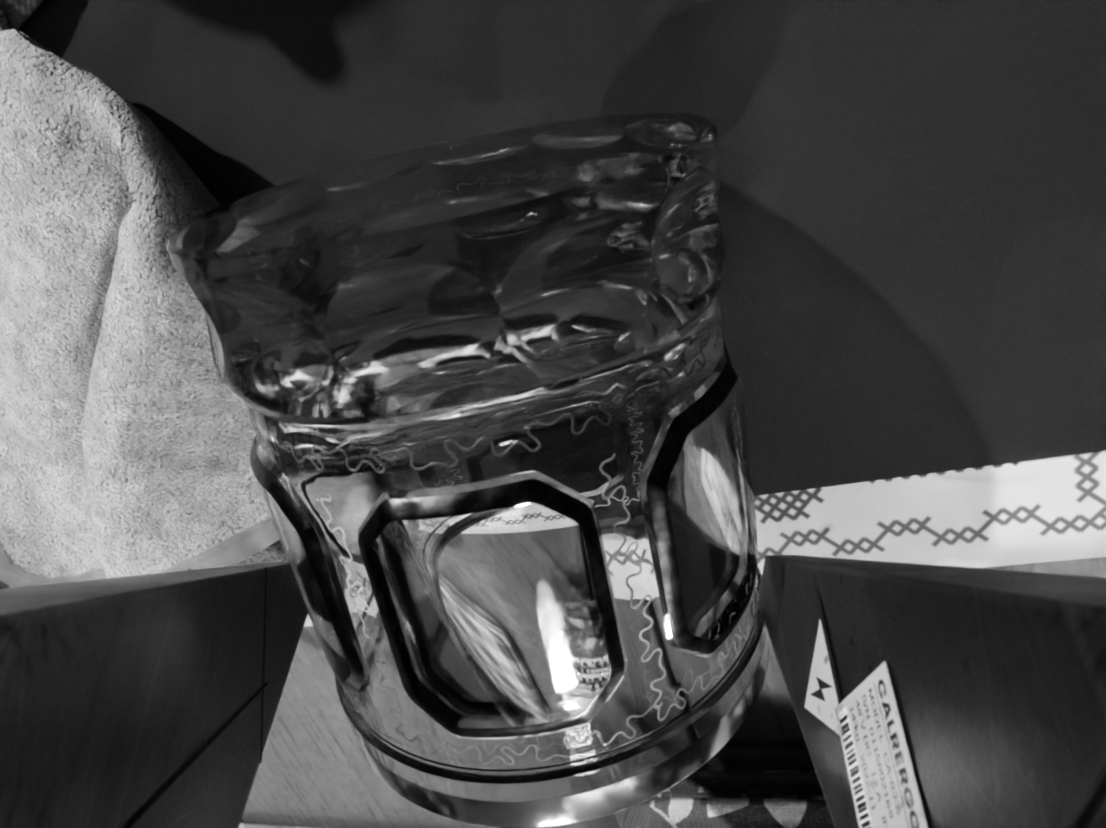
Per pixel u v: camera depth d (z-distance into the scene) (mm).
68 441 221
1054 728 65
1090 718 60
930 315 160
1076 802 62
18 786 65
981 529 178
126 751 82
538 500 105
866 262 158
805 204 156
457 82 162
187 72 175
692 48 149
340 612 124
